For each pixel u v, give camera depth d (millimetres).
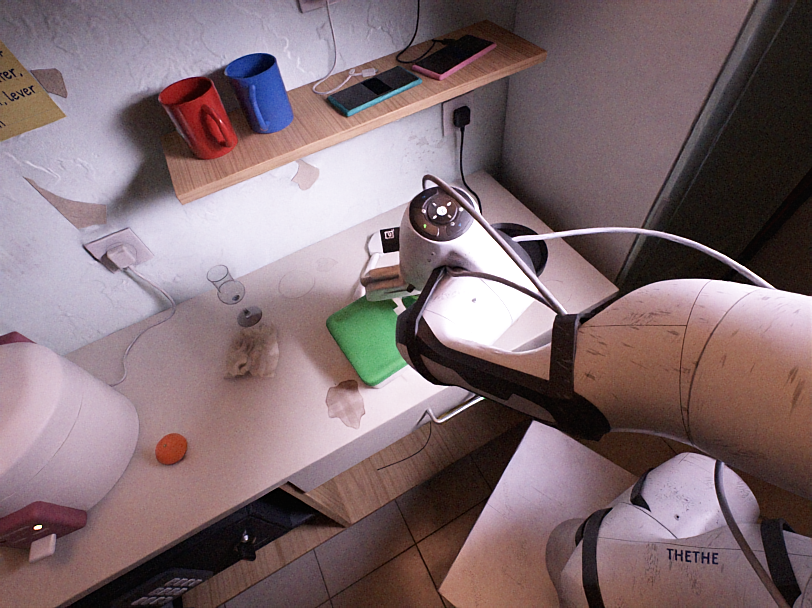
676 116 648
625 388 267
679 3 574
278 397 793
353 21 724
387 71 729
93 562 658
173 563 800
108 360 888
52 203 698
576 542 591
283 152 632
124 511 699
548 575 736
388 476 1308
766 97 638
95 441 657
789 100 682
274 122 652
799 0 506
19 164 639
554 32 788
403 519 1355
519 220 1001
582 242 988
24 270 752
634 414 271
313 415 764
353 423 747
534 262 899
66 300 830
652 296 277
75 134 647
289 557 1205
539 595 721
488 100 987
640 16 630
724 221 955
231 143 603
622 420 282
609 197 848
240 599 1274
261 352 856
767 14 502
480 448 1461
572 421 293
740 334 222
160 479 725
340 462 811
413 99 683
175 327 922
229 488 703
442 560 1277
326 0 660
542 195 1047
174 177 625
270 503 930
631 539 432
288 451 729
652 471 511
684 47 593
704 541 373
